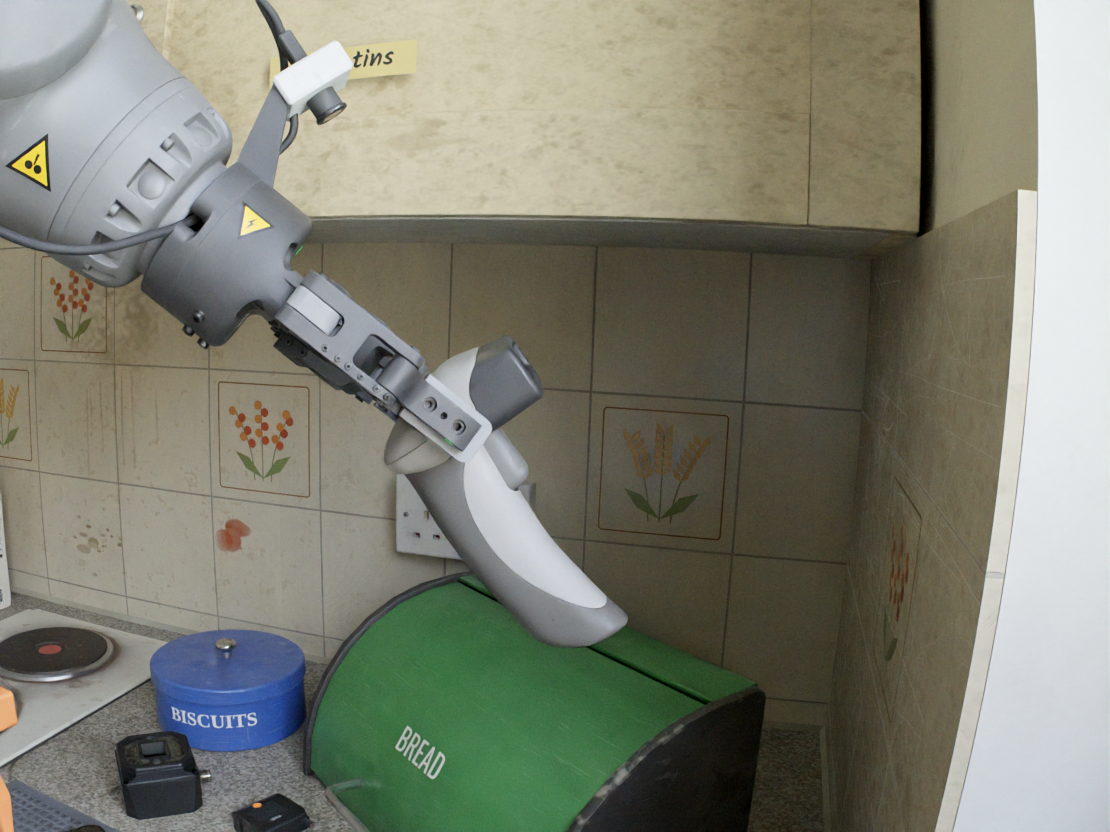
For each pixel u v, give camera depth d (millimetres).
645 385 884
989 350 335
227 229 360
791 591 874
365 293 945
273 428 995
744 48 530
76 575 1109
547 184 566
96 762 734
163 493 1049
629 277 873
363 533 983
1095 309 291
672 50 541
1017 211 294
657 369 879
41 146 318
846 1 502
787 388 849
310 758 759
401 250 928
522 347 910
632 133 548
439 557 964
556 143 561
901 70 500
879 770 498
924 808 359
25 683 857
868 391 785
